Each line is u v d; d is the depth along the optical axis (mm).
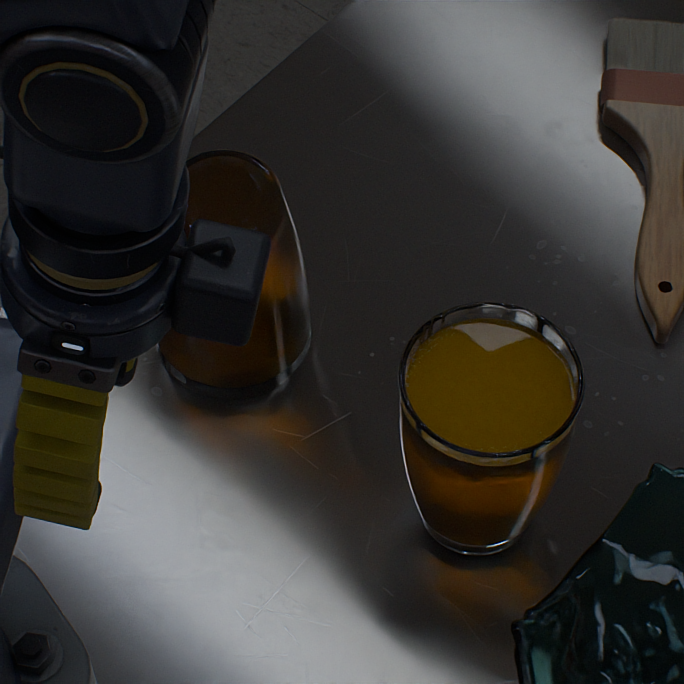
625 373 954
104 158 416
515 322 839
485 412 813
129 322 481
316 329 969
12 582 836
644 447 929
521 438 805
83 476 517
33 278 481
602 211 1013
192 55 406
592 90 1062
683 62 1055
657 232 985
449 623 875
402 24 1091
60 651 815
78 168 428
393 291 983
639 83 1044
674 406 943
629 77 1046
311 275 989
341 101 1057
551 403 815
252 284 481
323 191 1021
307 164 1031
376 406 943
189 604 881
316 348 963
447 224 1008
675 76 1047
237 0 2358
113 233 454
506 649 868
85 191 435
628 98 1037
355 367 956
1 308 977
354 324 971
